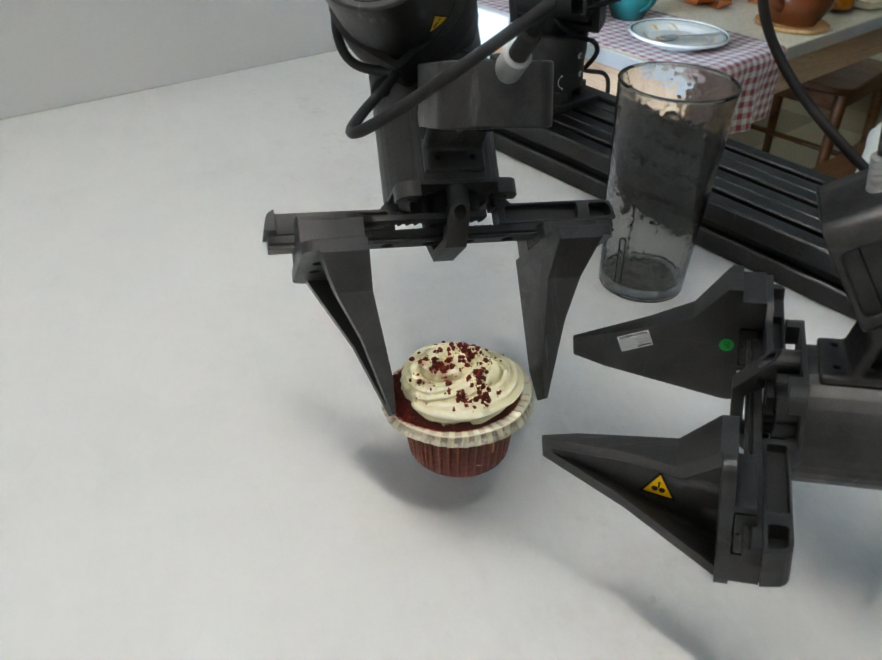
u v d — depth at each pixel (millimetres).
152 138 814
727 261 663
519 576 409
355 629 382
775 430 358
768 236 629
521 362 548
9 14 801
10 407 494
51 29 830
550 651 377
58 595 391
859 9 1939
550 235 409
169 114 864
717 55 1613
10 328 557
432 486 455
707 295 408
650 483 348
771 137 3038
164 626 380
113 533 421
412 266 639
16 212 685
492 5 1842
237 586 398
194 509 436
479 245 669
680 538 339
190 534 423
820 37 1749
